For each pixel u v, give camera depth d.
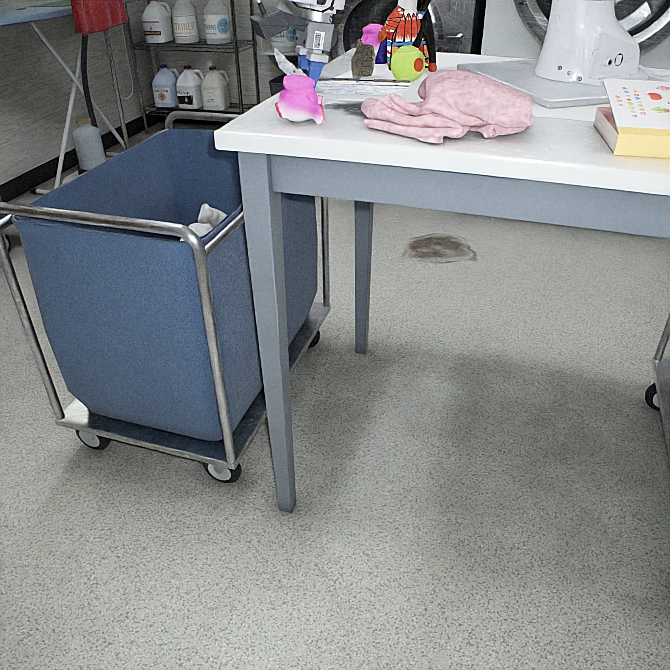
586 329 2.053
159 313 1.215
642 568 1.290
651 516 1.404
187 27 3.615
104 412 1.484
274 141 0.889
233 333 1.299
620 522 1.393
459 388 1.804
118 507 1.446
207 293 1.122
